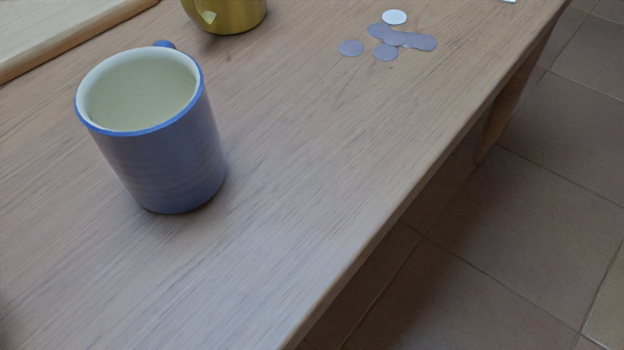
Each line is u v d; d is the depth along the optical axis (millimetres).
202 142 300
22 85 433
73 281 312
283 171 361
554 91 1456
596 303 1050
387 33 453
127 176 299
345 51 442
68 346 286
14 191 359
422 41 444
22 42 436
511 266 1111
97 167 371
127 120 338
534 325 1026
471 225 1182
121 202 349
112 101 318
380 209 337
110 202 350
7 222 343
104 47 462
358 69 428
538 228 1170
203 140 300
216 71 434
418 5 484
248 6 445
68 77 437
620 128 1355
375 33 456
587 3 1721
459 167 1293
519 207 1209
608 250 1127
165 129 267
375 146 372
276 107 403
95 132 267
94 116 298
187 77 316
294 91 414
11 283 313
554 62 1539
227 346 283
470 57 432
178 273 313
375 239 334
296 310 294
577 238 1149
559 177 1261
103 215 343
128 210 345
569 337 1008
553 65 1527
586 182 1247
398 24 466
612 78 1480
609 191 1227
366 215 334
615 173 1261
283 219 335
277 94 413
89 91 292
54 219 343
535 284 1082
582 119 1382
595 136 1341
